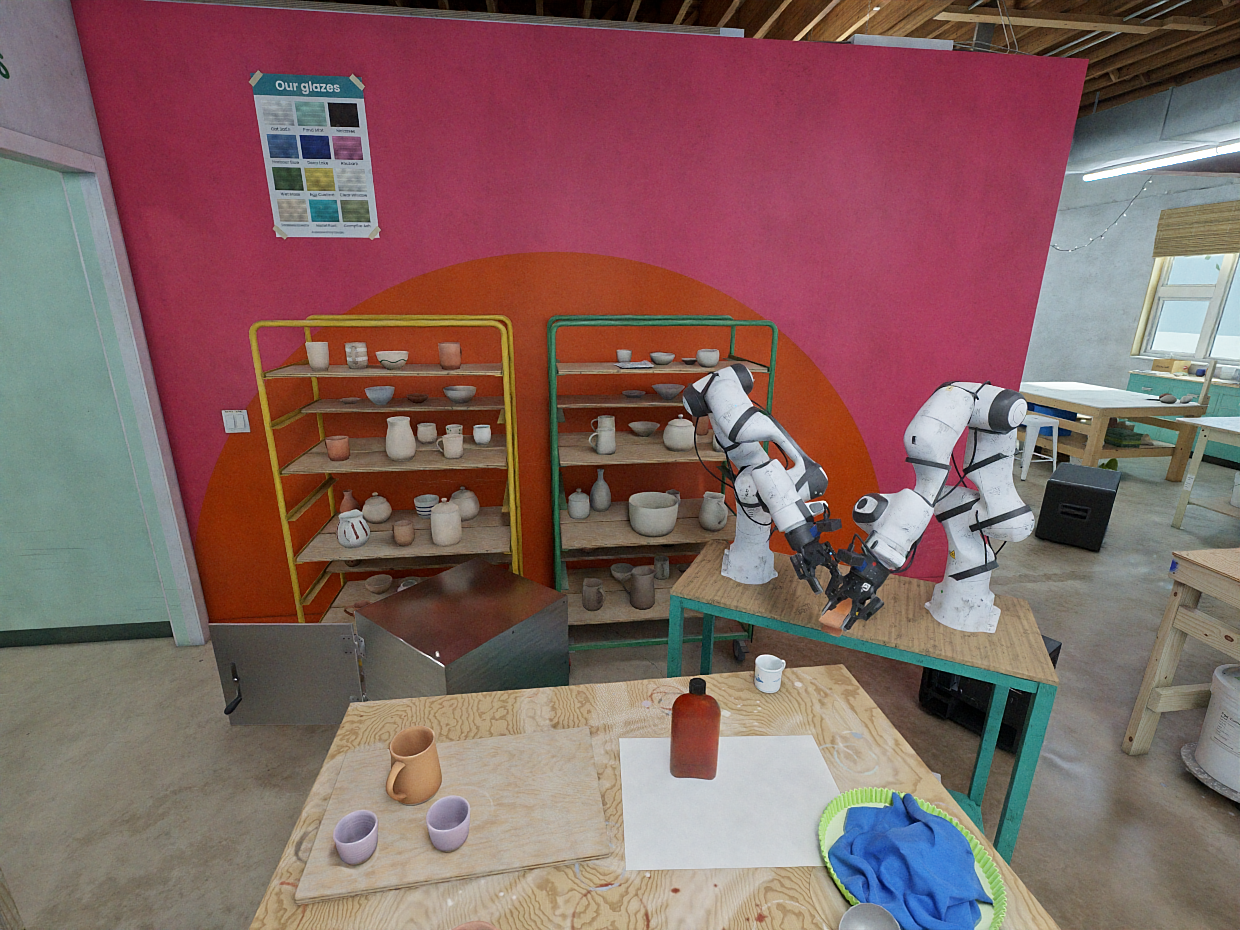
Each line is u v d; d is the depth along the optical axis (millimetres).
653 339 3049
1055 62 2906
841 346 3192
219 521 3035
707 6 3737
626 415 3150
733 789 1120
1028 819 2107
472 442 2856
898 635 1611
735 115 2789
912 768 1173
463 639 1732
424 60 2565
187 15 2414
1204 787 2249
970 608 1623
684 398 1748
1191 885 1875
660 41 2660
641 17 4072
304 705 1986
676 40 2667
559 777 1126
